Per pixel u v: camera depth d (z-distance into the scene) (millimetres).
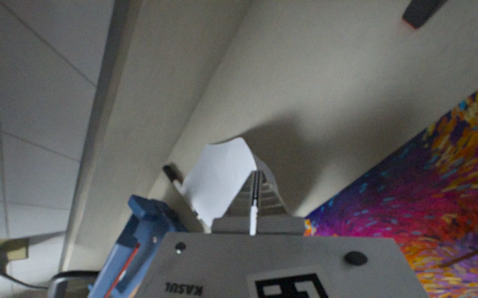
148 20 121
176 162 239
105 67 136
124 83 141
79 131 157
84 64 125
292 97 157
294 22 144
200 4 132
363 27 126
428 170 127
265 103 169
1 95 113
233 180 175
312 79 147
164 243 65
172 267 56
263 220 64
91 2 106
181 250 59
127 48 126
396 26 119
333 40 135
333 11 131
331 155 154
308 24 140
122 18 121
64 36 110
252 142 184
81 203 220
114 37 126
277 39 152
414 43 117
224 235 59
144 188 264
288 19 145
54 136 148
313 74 146
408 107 125
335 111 145
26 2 93
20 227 196
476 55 107
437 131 121
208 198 198
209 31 150
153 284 53
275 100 164
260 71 164
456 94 114
